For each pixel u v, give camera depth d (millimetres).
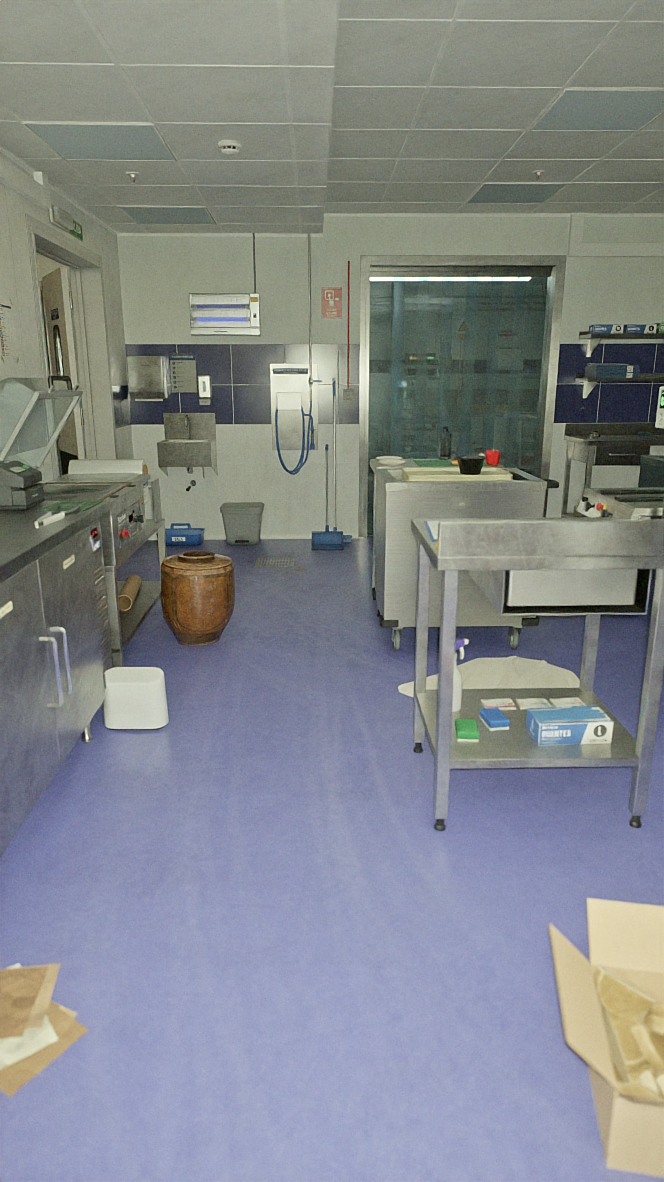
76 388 3483
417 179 4959
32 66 2791
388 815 2449
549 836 2337
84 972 1808
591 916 1649
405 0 2616
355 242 6040
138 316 6149
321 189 4596
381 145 4234
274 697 3355
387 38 2906
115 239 5938
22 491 2816
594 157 4483
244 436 6435
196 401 6345
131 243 5998
